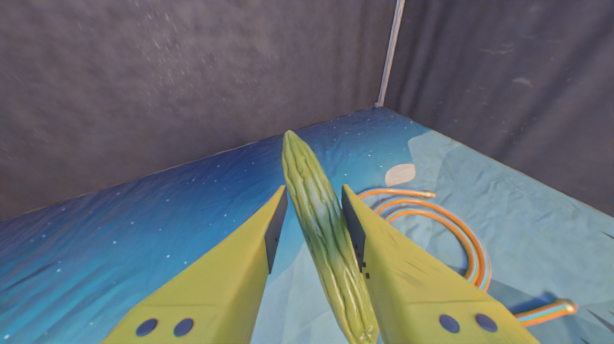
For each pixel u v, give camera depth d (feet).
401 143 2.227
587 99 1.325
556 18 1.311
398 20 2.255
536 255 1.234
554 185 1.629
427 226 1.426
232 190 1.790
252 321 0.231
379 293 0.231
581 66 1.289
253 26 1.696
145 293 1.173
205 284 0.199
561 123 1.471
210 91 1.833
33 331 1.049
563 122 1.461
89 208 1.704
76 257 1.365
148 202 1.726
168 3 1.376
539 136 1.600
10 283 1.246
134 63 1.473
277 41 1.844
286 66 2.024
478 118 1.949
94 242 1.449
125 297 1.161
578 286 1.093
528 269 1.175
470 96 1.931
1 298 1.180
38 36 1.193
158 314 0.168
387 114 2.777
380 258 0.238
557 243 1.284
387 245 0.258
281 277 1.210
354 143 2.269
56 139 1.516
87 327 1.055
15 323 1.079
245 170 1.994
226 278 0.207
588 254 1.221
